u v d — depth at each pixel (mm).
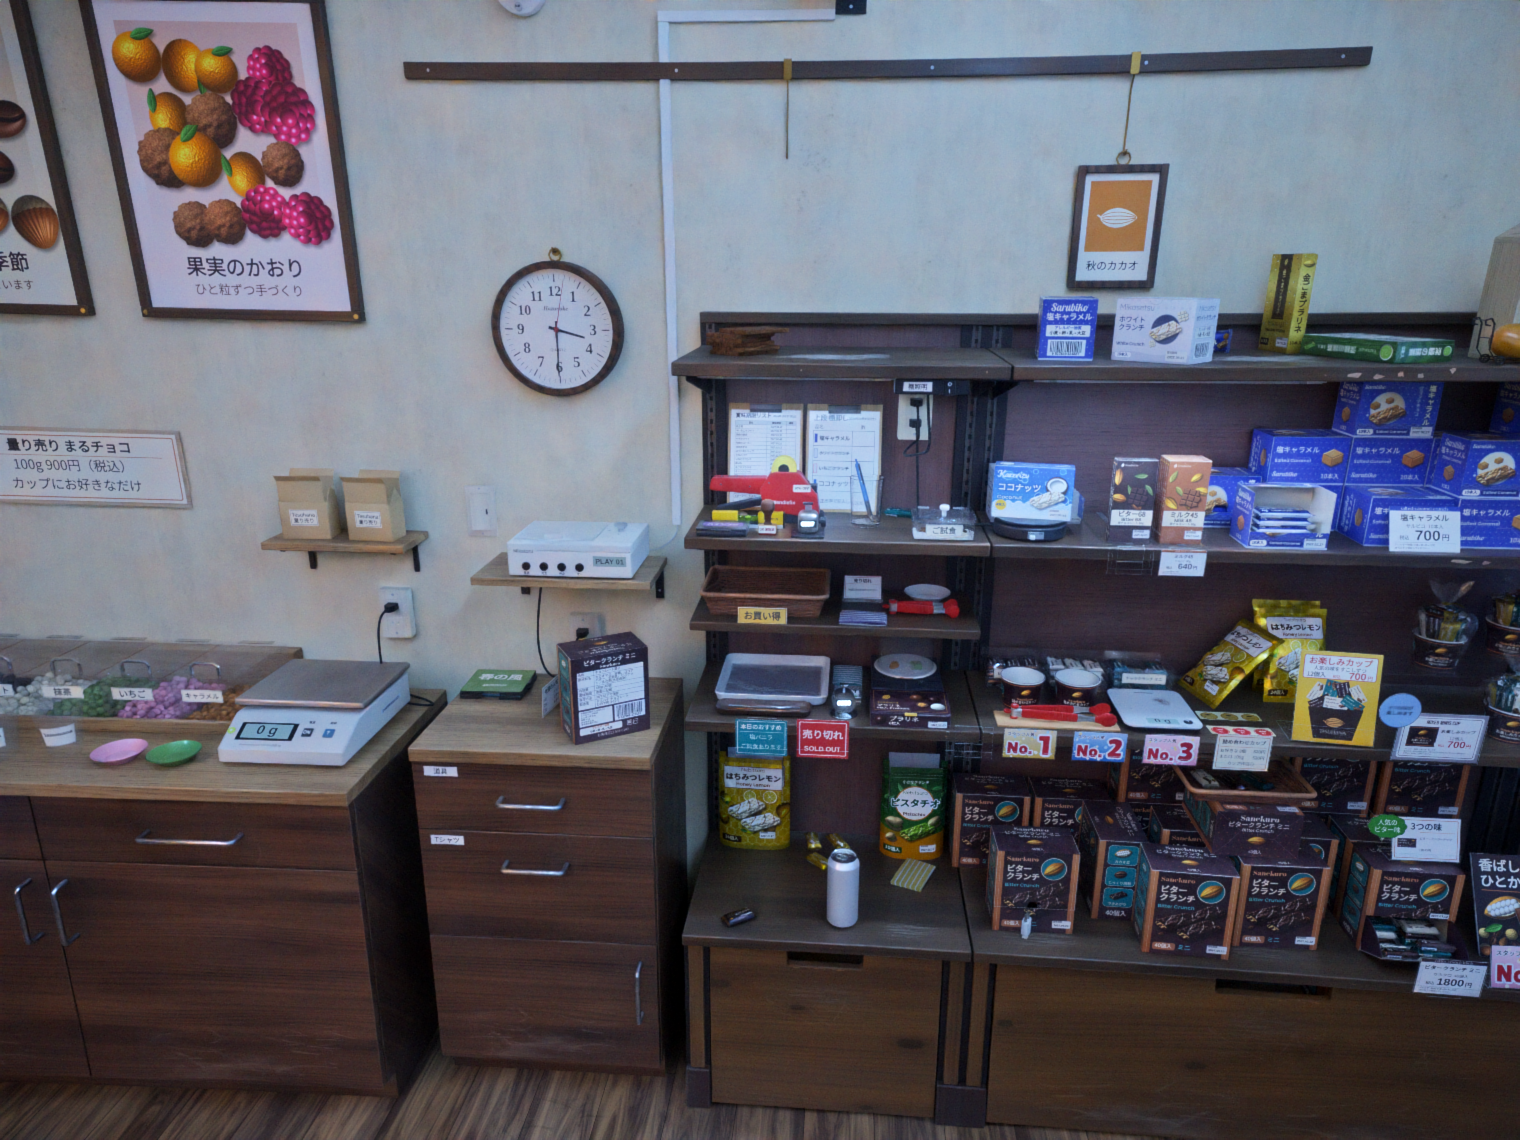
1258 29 1924
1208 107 1968
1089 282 2058
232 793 2009
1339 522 2027
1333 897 2194
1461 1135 2125
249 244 2176
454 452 2292
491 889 2159
